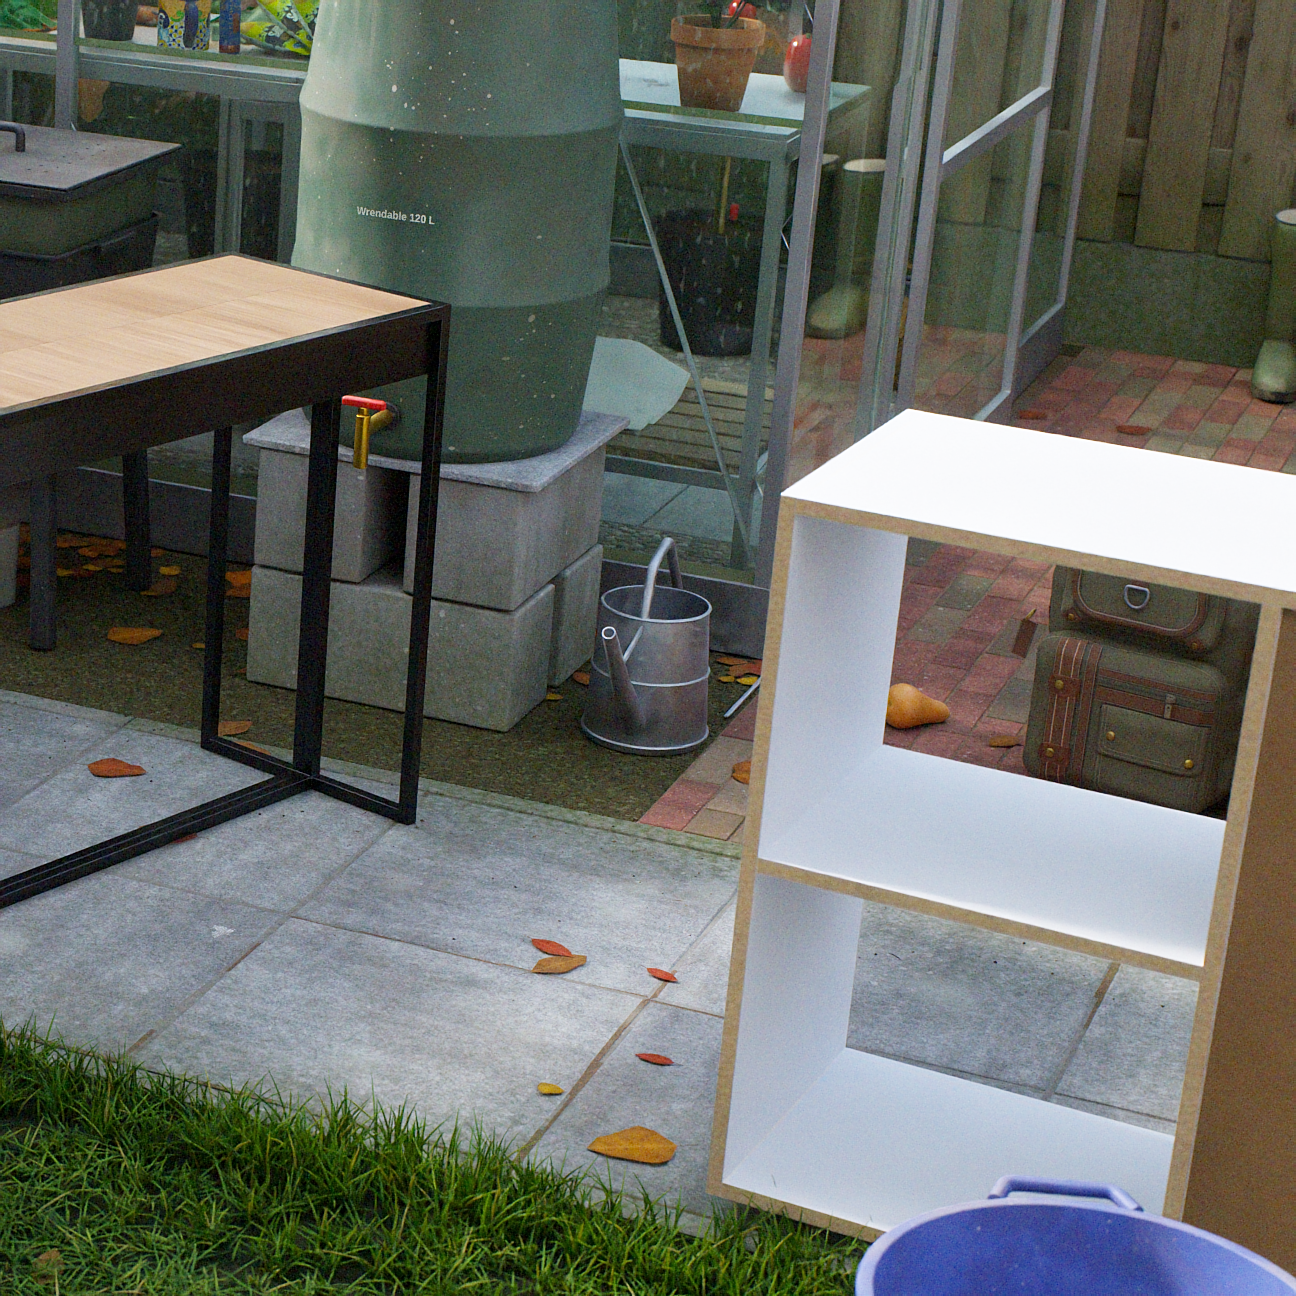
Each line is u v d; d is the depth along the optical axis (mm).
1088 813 3606
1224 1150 3295
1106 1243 3058
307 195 4922
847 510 3301
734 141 5157
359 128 4774
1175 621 4664
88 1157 3686
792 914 3618
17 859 4495
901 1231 3004
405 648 5028
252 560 5723
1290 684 3125
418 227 4775
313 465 4613
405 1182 3637
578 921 4361
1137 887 3419
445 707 5027
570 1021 4076
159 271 4521
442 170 4738
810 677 3491
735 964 3515
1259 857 3190
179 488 5747
